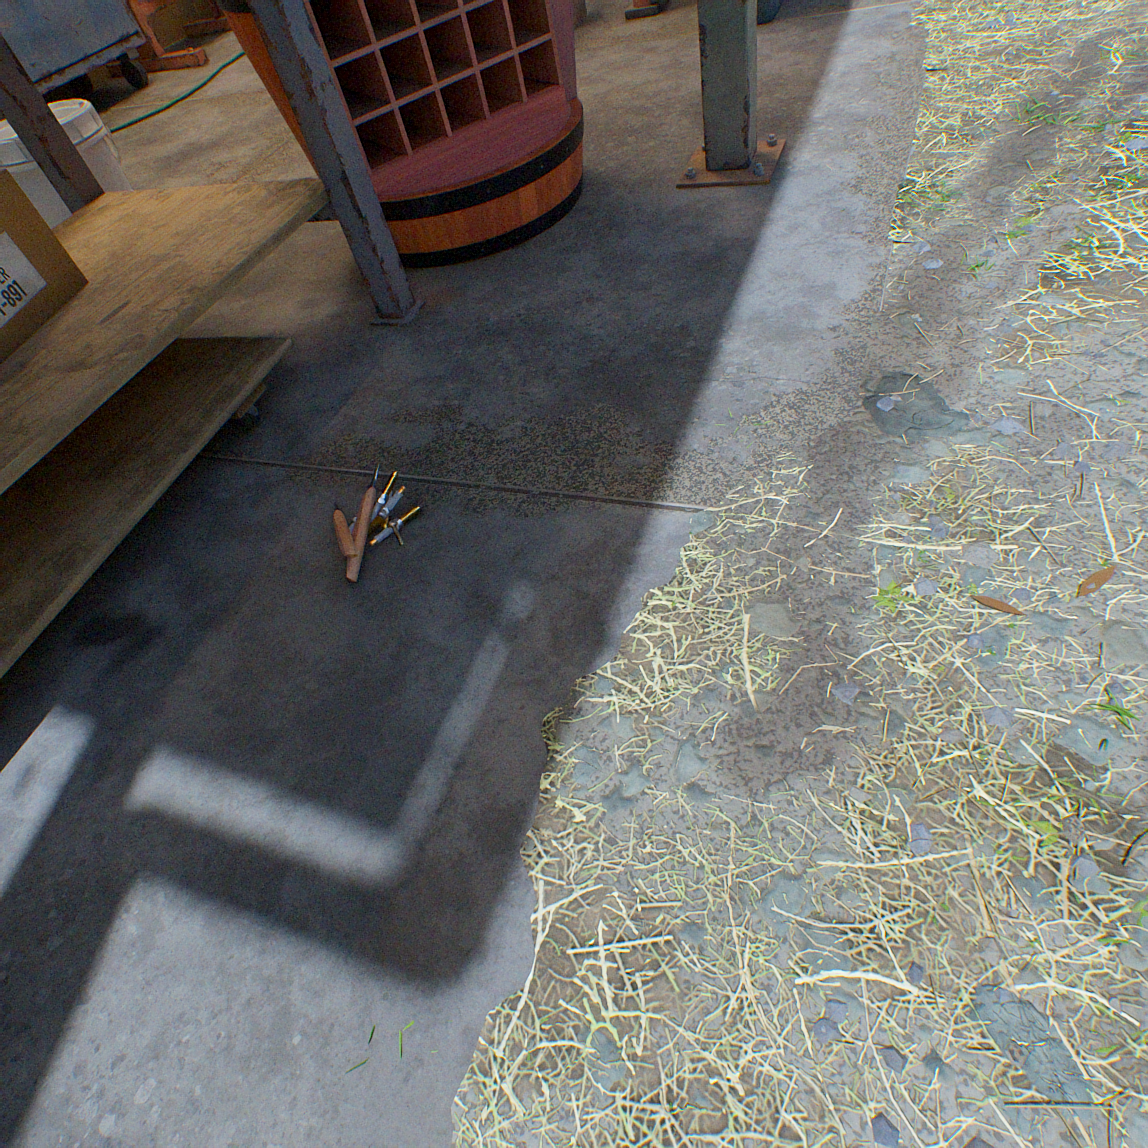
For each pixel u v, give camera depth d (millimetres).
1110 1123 444
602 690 702
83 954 632
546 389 1040
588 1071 505
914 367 923
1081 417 808
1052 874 532
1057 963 498
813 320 1022
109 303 986
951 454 816
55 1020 601
